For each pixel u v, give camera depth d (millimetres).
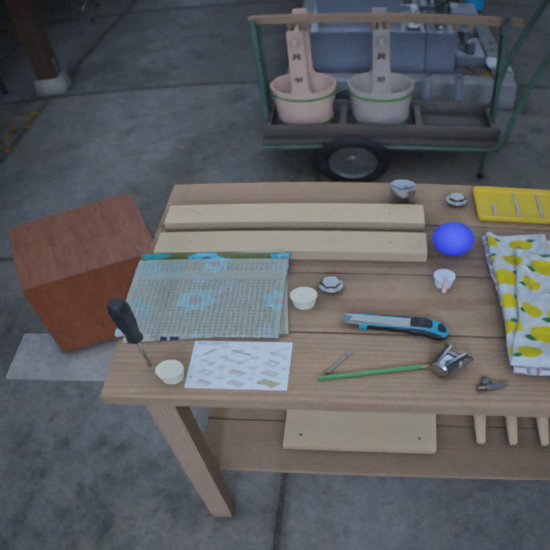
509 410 951
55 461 1833
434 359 973
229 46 3357
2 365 2064
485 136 2223
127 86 3153
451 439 1470
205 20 3675
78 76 3319
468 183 2389
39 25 2828
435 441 1452
